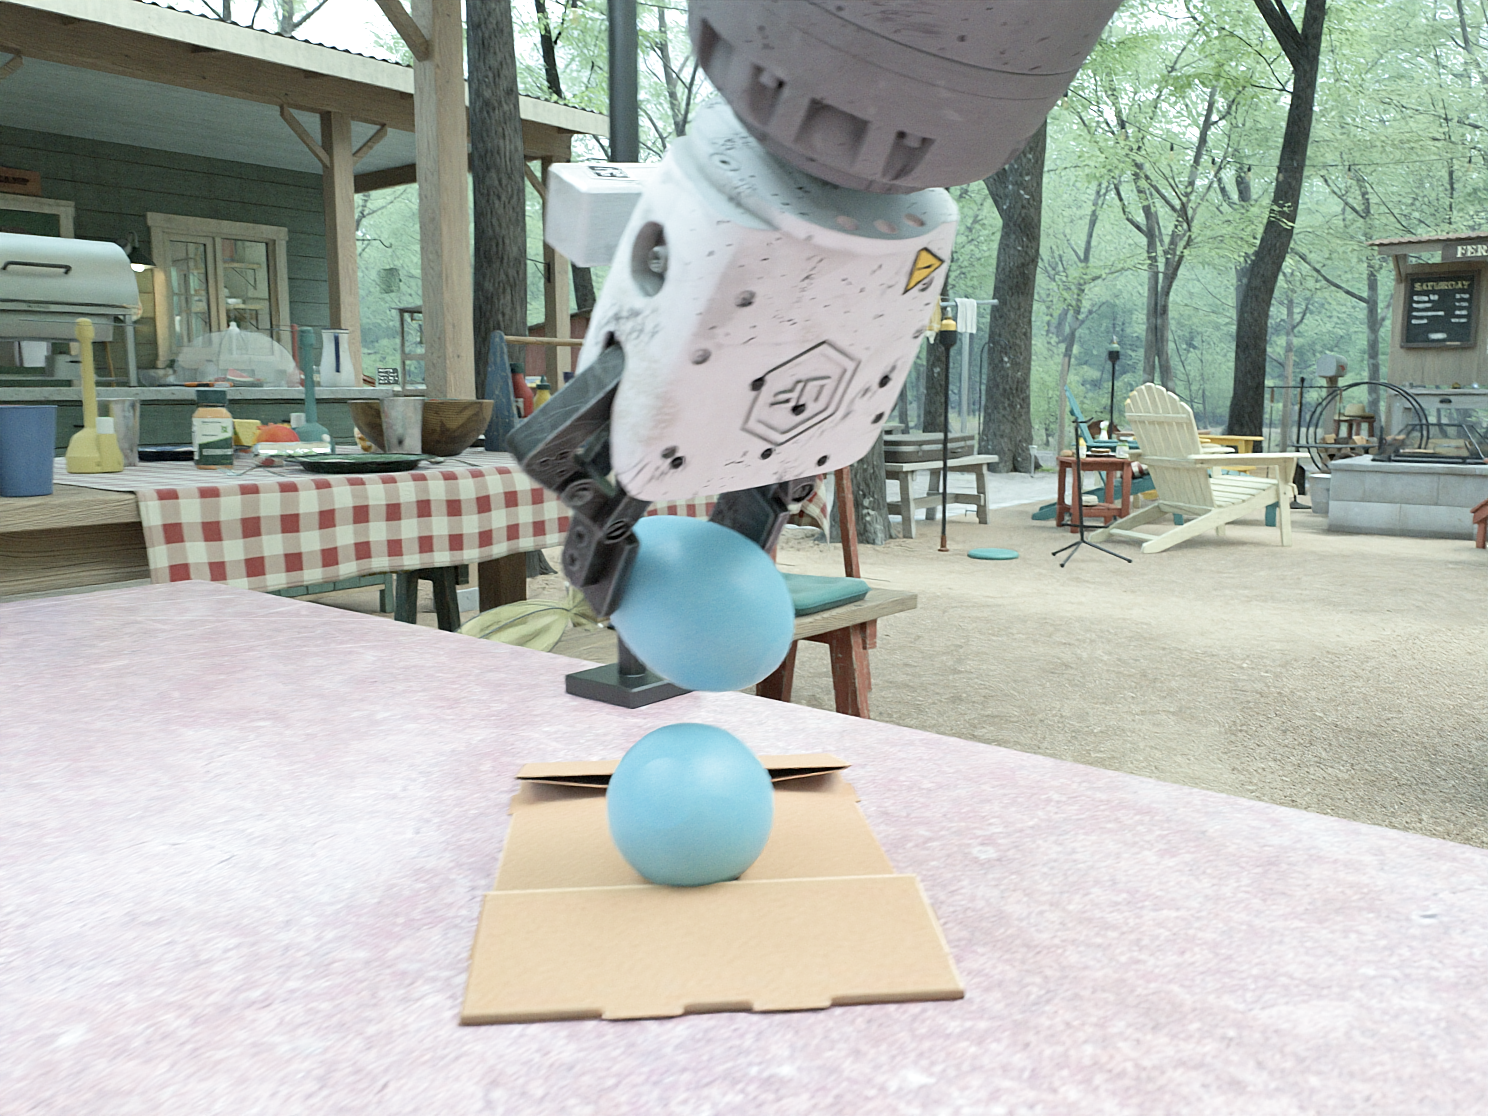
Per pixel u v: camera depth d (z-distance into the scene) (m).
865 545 6.809
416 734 0.641
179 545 1.657
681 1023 0.348
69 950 0.394
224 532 1.709
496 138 5.425
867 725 0.656
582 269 17.541
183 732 0.645
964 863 0.465
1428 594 5.169
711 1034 0.342
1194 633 4.355
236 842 0.488
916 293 0.354
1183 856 0.471
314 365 9.283
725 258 0.307
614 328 0.342
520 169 5.511
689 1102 0.309
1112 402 9.959
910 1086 0.316
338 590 4.607
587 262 0.364
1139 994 0.364
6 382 7.594
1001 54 0.262
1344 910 0.422
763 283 0.316
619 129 0.676
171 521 1.645
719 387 0.337
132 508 1.610
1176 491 6.864
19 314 3.761
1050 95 0.283
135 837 0.494
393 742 0.626
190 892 0.439
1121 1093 0.313
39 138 7.648
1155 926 0.410
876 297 0.343
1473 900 0.430
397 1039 0.340
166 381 4.183
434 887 0.443
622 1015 0.348
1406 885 0.443
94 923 0.414
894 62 0.261
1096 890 0.440
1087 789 0.550
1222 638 4.267
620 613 0.420
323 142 6.546
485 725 0.658
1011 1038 0.339
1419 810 2.524
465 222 4.647
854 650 2.451
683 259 0.313
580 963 0.370
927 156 0.281
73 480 1.843
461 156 4.606
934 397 14.264
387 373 14.580
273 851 0.478
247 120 7.359
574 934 0.383
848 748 0.614
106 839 0.492
